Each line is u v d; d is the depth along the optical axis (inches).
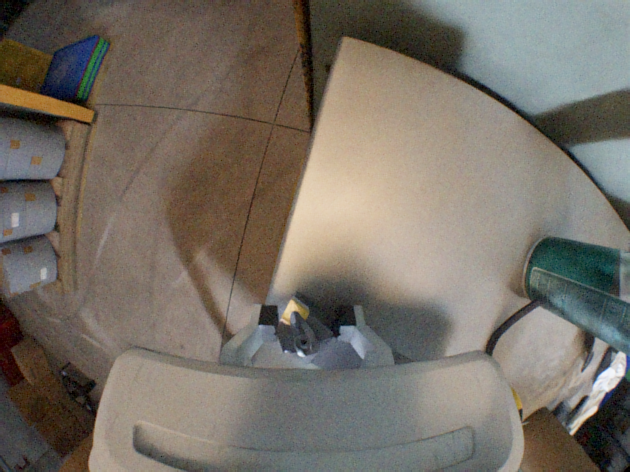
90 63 32.25
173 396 3.10
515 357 6.04
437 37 4.31
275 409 3.09
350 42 5.19
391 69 5.22
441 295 5.94
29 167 25.80
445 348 6.15
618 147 2.48
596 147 3.55
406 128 5.43
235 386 3.41
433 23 3.86
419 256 5.85
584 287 2.91
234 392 3.31
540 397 6.26
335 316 6.23
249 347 4.81
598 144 3.35
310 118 14.95
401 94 5.31
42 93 32.63
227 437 2.63
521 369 6.10
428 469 2.00
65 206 37.24
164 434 2.54
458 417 2.57
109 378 3.11
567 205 5.12
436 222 5.69
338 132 5.59
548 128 4.98
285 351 5.17
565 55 2.01
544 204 5.26
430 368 3.49
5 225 21.85
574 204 5.07
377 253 5.92
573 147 4.69
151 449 2.25
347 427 2.80
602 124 2.57
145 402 2.89
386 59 5.19
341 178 5.74
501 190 5.39
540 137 4.96
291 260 6.10
